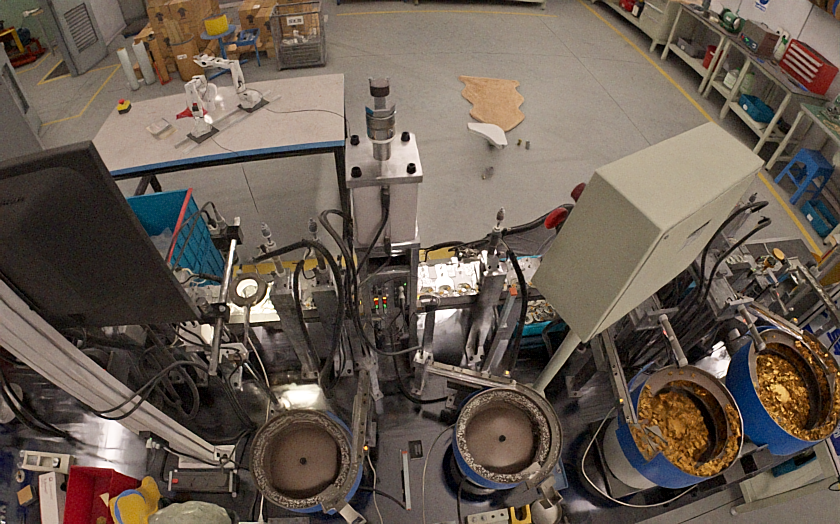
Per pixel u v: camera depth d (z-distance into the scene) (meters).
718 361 1.250
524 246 2.540
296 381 1.190
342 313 0.766
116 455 0.996
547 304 1.322
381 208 0.751
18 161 0.315
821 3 2.519
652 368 1.239
